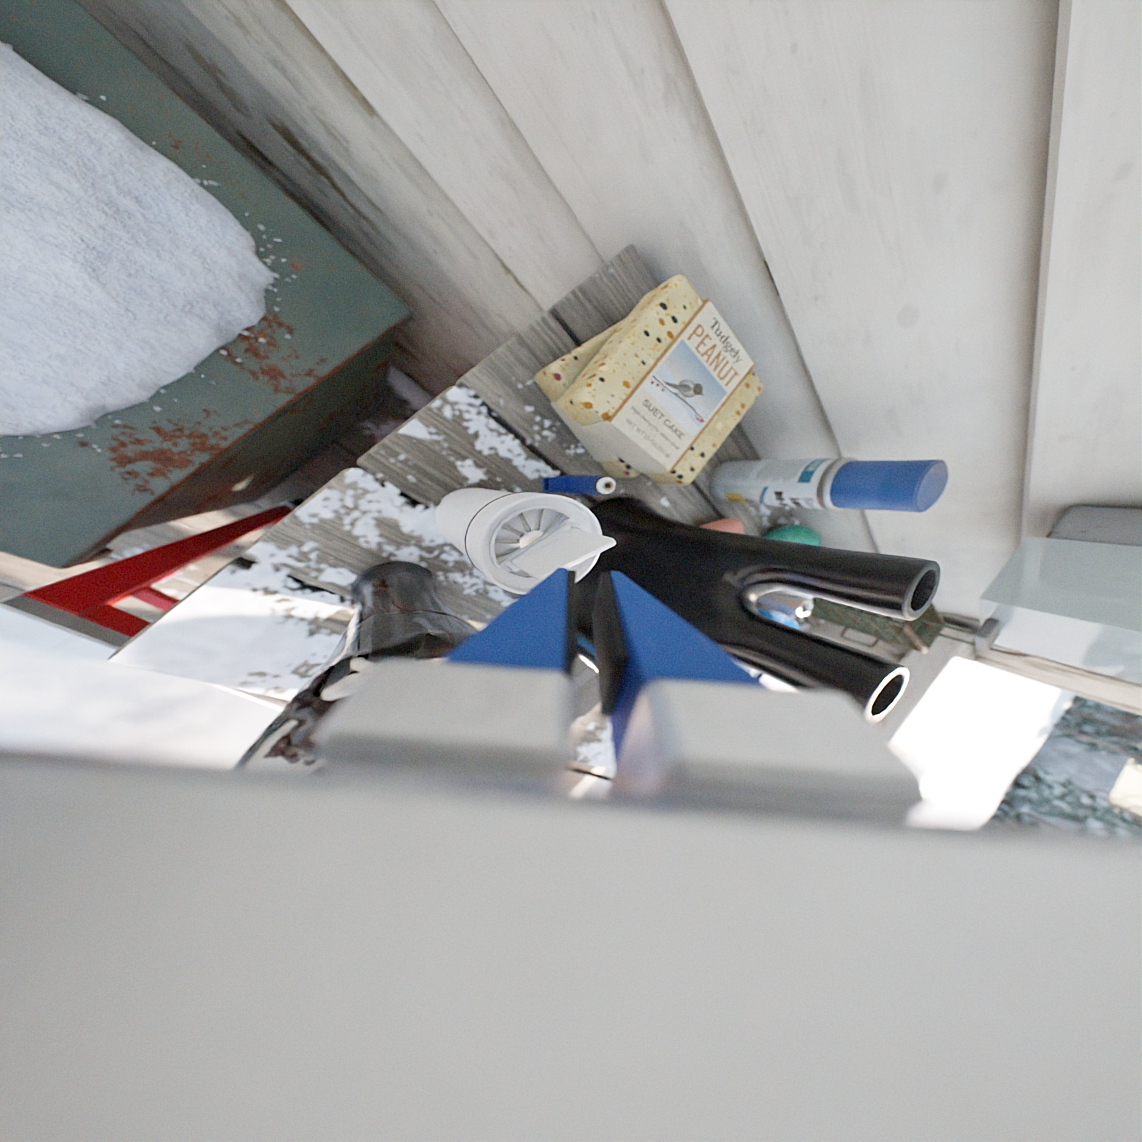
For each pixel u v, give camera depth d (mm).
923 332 205
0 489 262
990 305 182
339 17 220
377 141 290
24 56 216
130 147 235
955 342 201
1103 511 228
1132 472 208
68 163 218
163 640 182
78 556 291
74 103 221
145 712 211
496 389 221
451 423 215
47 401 252
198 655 191
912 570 131
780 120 160
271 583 196
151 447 291
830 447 325
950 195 156
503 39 186
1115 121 119
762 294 237
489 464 233
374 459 202
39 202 216
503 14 178
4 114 203
